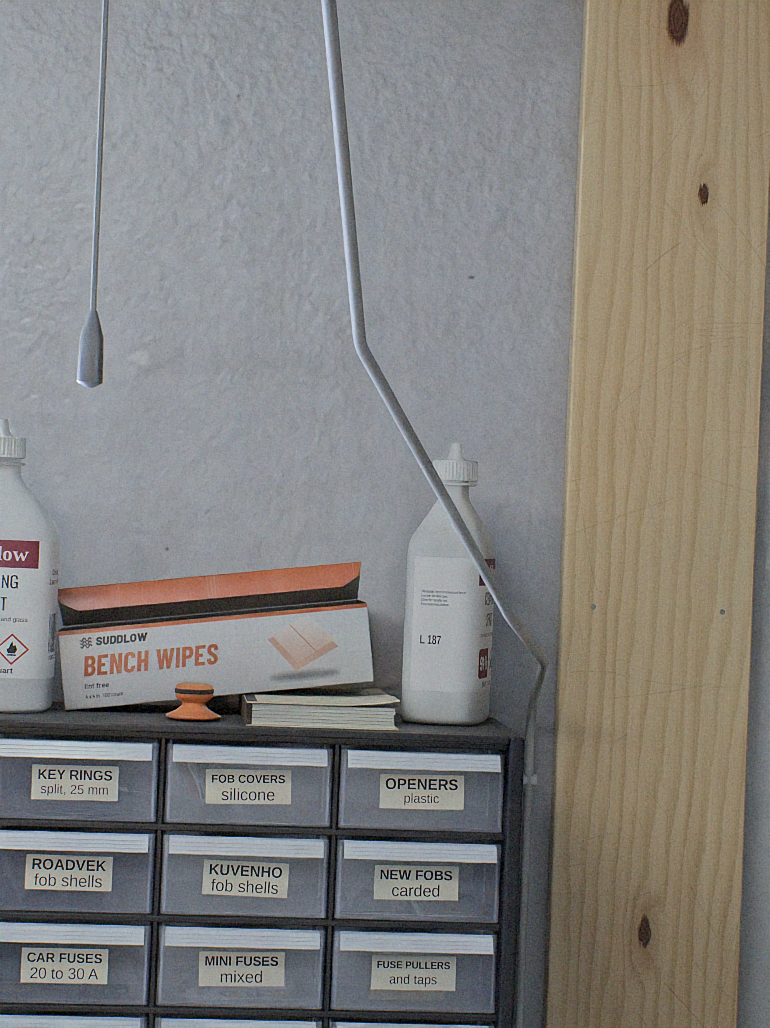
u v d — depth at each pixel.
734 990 1.743
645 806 1.739
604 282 1.740
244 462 1.735
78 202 1.726
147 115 1.731
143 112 1.731
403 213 1.747
